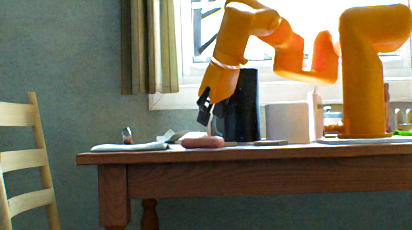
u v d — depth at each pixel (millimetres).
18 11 2202
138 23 2027
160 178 1356
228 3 1470
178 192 1355
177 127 2181
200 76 2250
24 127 2191
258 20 1407
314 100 1646
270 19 1431
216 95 1471
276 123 1578
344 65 1430
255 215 2168
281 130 1571
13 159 1695
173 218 2173
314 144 1427
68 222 2180
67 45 2196
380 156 1348
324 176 1349
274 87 2166
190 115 2181
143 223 2001
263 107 2177
